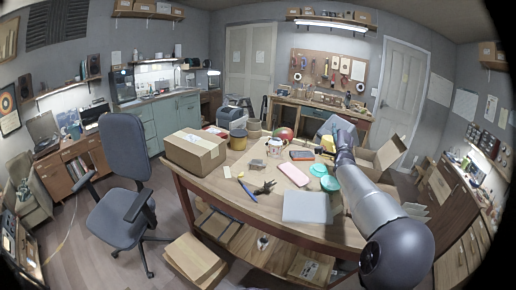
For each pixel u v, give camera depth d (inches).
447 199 19.35
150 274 25.50
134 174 32.69
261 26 91.14
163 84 78.49
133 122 28.69
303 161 27.60
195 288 26.06
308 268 23.57
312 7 65.24
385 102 66.31
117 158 31.86
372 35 57.32
